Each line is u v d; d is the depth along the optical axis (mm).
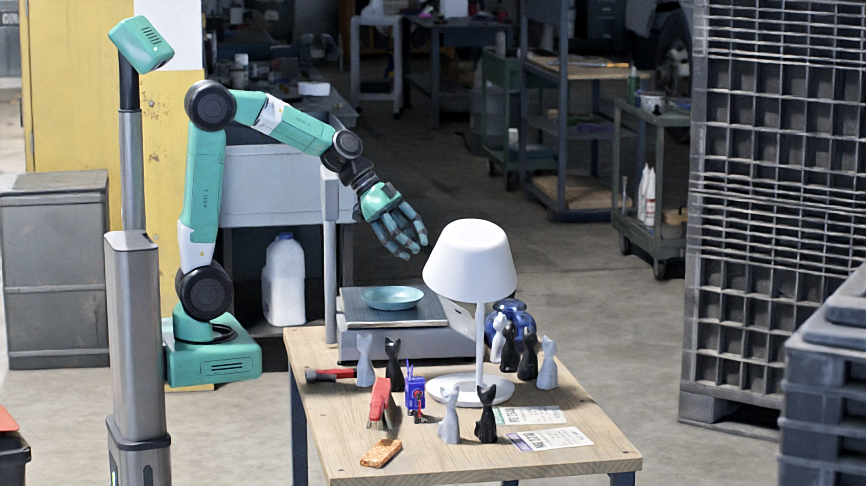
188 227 3135
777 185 5104
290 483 4932
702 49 5165
